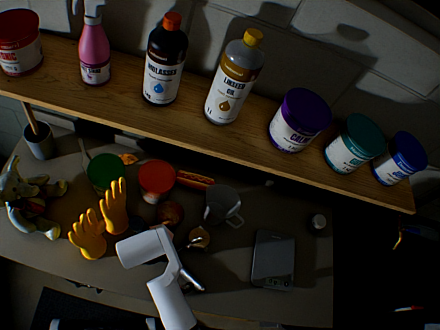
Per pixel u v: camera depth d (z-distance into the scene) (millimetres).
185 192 1082
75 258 845
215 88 615
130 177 1046
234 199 1129
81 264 842
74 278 813
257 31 518
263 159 687
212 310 892
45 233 825
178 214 974
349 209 1312
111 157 929
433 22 623
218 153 659
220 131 692
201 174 1142
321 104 668
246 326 1709
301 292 1009
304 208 1205
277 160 699
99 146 1069
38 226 816
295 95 654
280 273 1007
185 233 1001
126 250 576
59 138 1033
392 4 616
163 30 522
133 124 630
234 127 712
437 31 640
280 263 1027
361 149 635
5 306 1335
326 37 613
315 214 1206
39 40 584
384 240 1506
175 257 590
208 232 1029
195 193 1092
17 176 754
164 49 527
